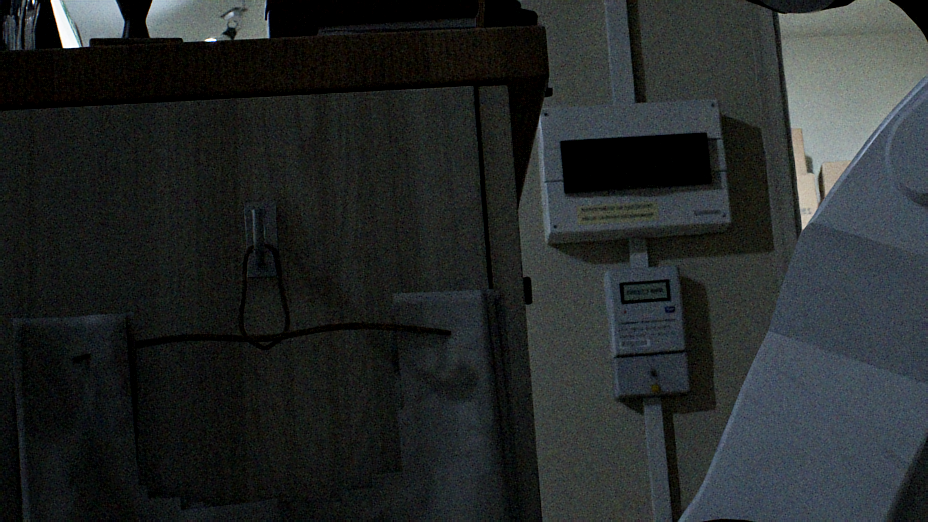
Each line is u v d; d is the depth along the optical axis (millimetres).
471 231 1243
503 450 1180
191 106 1236
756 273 4063
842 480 1130
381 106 1254
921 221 1104
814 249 1136
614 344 3928
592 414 3946
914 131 1104
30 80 1226
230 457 1189
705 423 3974
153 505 1149
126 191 1218
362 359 1214
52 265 1201
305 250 1225
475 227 1244
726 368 4007
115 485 1149
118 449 1155
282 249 1223
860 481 1126
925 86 1116
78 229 1208
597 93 4105
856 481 1127
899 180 1104
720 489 1162
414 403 1187
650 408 3943
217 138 1234
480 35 1274
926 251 1100
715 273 4051
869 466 1125
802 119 8824
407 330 1195
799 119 8822
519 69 1273
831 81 8887
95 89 1230
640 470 3933
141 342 1170
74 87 1228
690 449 3957
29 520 1132
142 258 1210
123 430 1157
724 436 1167
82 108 1226
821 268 1136
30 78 1226
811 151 8795
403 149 1249
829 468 1135
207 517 1148
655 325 3948
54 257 1202
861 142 8839
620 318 3941
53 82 1227
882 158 1120
